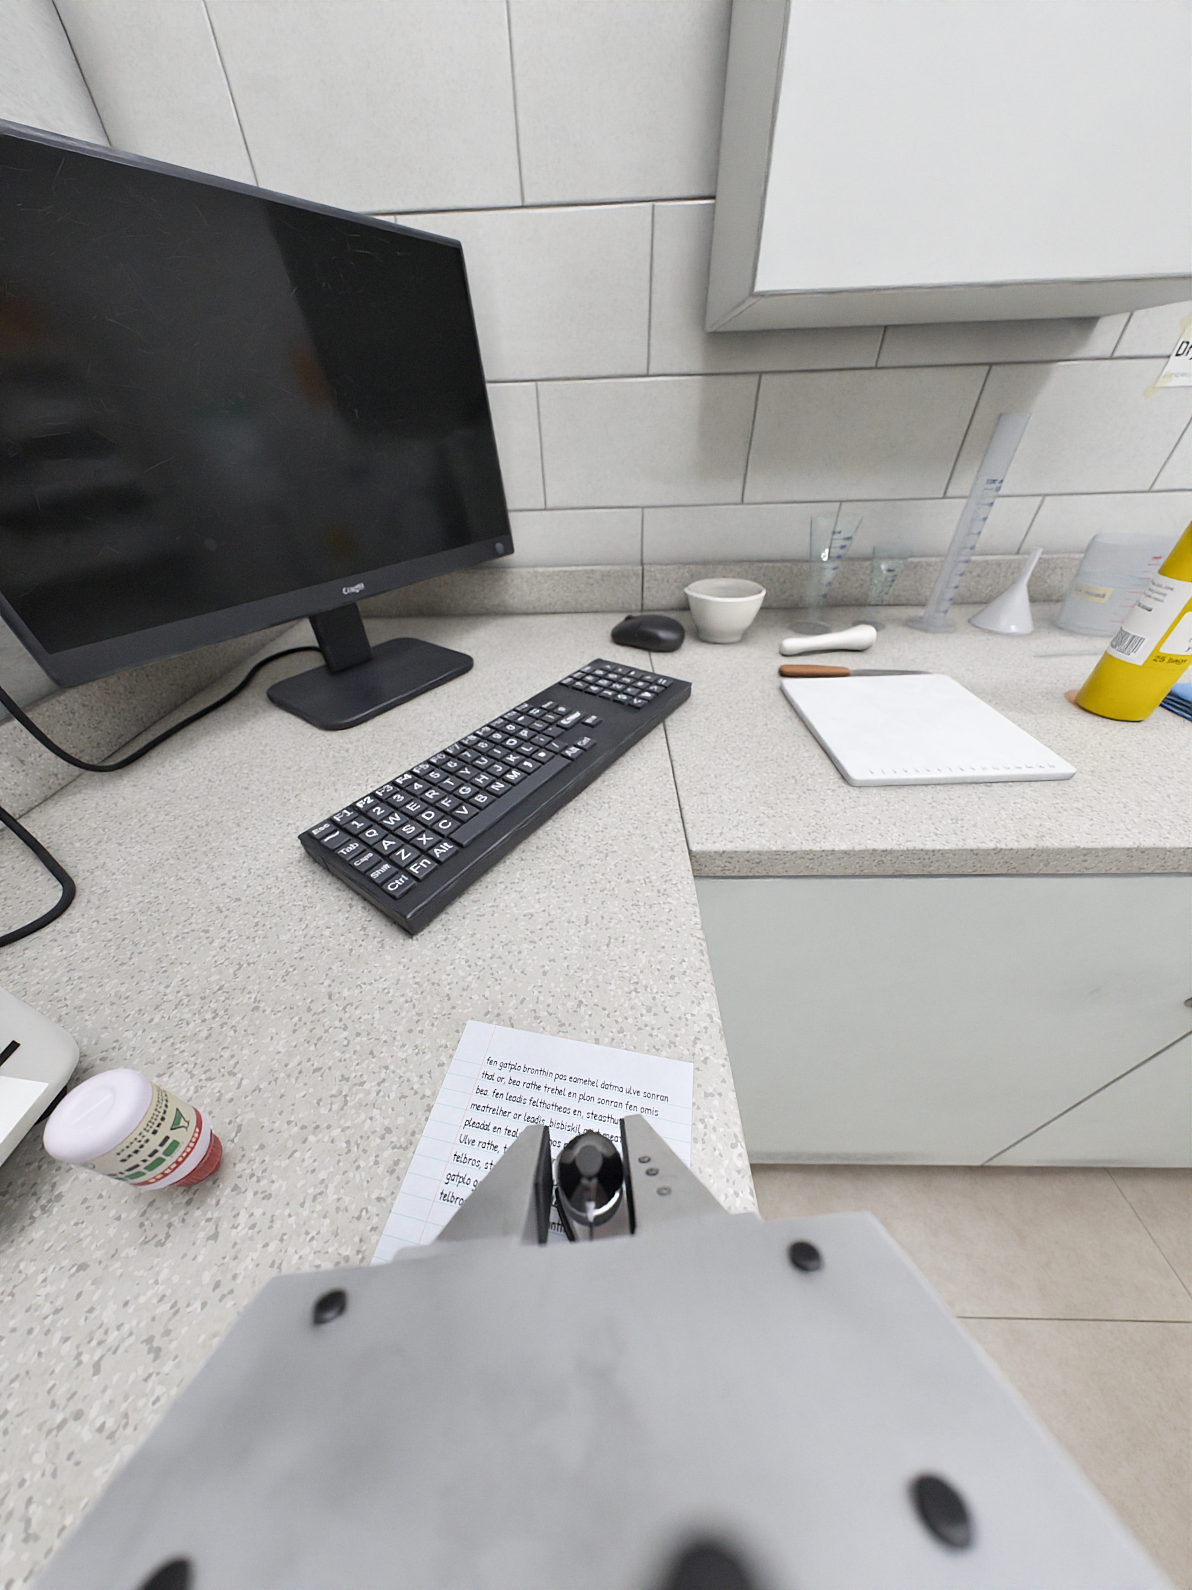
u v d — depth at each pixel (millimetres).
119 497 383
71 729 466
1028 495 718
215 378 408
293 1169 220
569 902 335
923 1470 60
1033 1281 813
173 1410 76
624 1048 258
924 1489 57
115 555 390
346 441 500
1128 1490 656
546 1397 72
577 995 282
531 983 289
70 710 465
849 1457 62
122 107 511
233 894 350
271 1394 77
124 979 298
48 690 463
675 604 804
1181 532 743
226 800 437
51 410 345
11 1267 197
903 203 382
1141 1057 584
